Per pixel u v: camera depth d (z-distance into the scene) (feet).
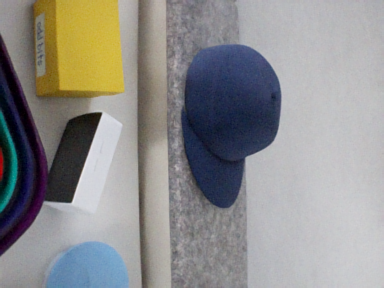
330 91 4.673
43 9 1.156
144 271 1.654
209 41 1.744
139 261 1.536
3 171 0.855
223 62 1.500
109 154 1.173
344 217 4.460
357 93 4.436
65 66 1.110
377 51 4.273
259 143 1.582
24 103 0.901
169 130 1.545
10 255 1.080
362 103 4.390
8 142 0.849
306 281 4.715
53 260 1.120
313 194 4.755
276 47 5.213
